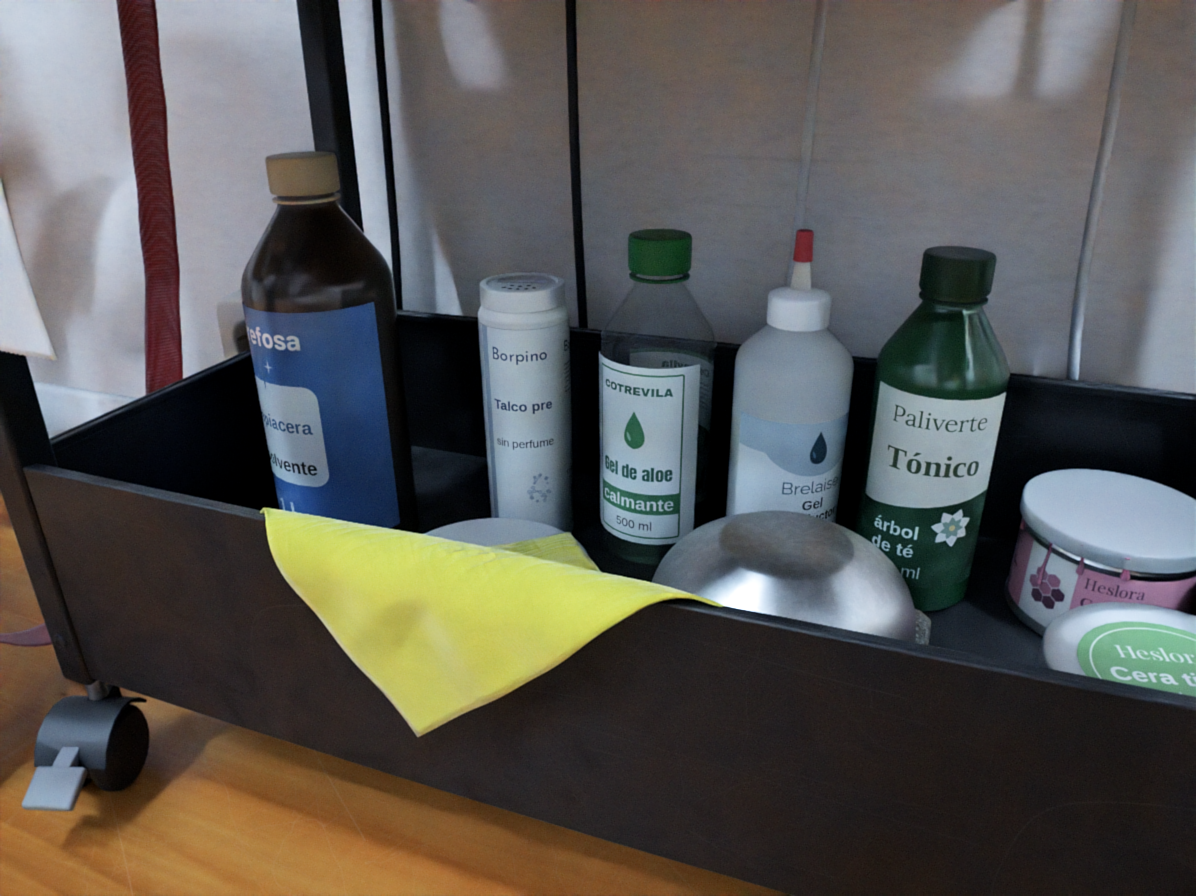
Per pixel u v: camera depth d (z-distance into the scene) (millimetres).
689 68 563
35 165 801
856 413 570
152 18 575
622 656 328
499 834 467
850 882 333
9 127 794
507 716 364
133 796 490
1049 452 535
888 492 477
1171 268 510
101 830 468
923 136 530
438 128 642
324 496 521
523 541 439
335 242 480
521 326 502
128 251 802
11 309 355
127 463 498
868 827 319
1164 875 283
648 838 363
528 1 582
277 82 675
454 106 631
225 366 555
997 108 510
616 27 569
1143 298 521
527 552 429
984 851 305
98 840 461
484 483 651
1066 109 497
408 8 613
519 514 555
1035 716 277
